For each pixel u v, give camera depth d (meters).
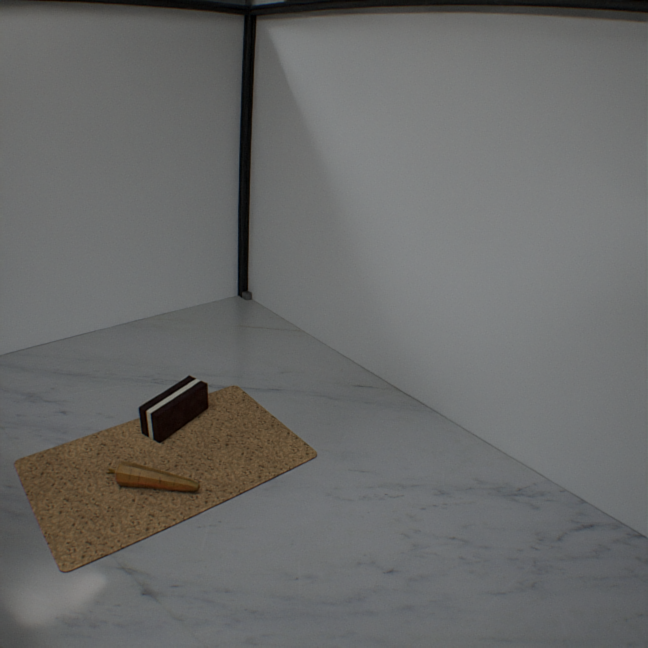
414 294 0.909
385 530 0.672
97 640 0.484
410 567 0.617
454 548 0.649
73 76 0.877
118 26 0.893
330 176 1.000
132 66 0.943
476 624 0.544
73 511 0.641
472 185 0.769
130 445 0.777
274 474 0.752
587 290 0.670
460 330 0.851
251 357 1.059
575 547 0.652
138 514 0.653
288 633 0.522
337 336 1.097
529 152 0.686
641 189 0.584
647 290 0.607
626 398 0.657
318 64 0.950
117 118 0.966
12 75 0.804
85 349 1.028
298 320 1.190
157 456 0.761
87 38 0.865
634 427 0.655
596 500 0.720
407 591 0.584
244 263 1.293
